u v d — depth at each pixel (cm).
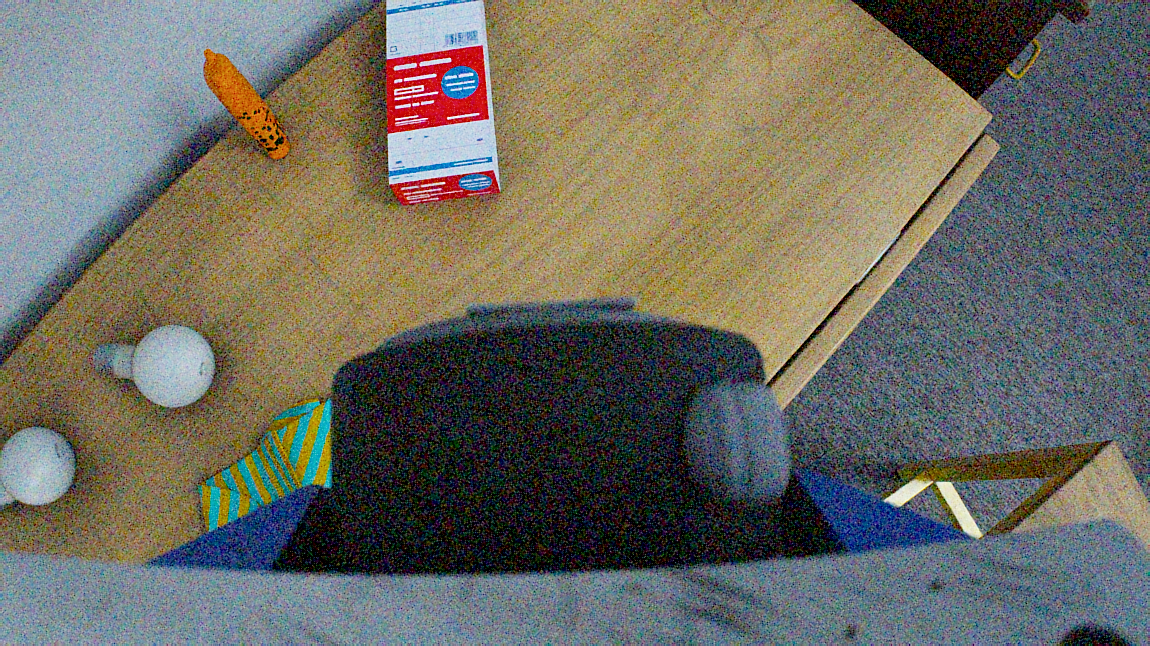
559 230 48.7
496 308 8.4
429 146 46.6
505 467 7.4
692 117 50.8
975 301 122.8
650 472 7.4
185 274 48.7
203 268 48.7
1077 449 66.8
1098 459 61.6
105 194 51.6
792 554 9.9
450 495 7.4
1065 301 122.3
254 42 53.2
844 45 52.3
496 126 51.0
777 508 8.7
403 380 8.0
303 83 52.6
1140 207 127.2
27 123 40.7
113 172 50.7
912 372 119.7
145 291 48.4
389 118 47.2
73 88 42.1
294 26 55.4
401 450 7.8
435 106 47.4
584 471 7.3
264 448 43.9
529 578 5.2
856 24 52.9
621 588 5.0
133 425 45.8
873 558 5.2
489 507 7.3
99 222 53.1
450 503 7.4
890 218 48.4
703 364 8.1
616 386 7.6
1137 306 121.5
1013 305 122.3
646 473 7.4
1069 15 42.0
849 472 115.5
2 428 45.8
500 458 7.4
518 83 51.9
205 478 44.7
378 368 8.2
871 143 50.0
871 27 52.8
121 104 46.7
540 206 49.2
